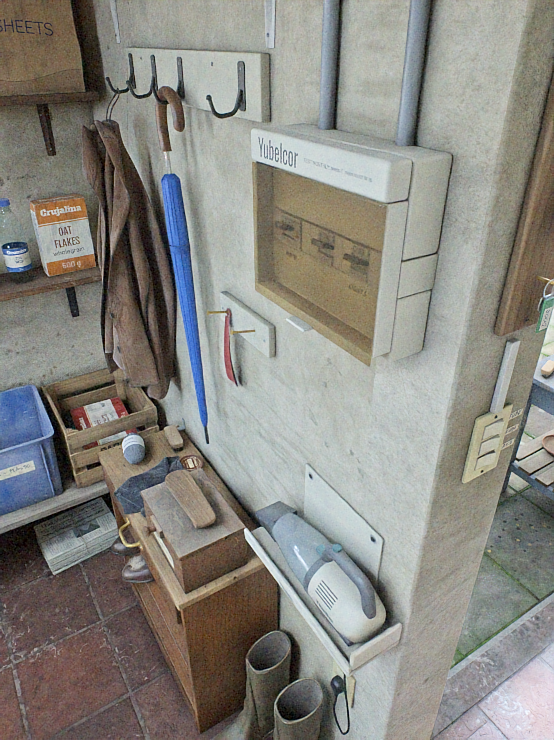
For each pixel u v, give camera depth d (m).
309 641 1.420
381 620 0.978
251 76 0.895
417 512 0.871
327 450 1.062
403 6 0.628
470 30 0.565
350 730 1.350
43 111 1.673
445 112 0.619
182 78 1.103
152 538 1.448
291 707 1.425
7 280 1.767
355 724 1.314
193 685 1.475
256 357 1.220
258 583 1.424
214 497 1.394
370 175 0.609
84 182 1.834
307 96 0.818
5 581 2.064
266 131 0.767
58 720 1.646
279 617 1.566
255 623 1.501
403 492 0.888
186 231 1.265
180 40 1.113
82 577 2.080
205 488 1.421
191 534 1.291
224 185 1.123
